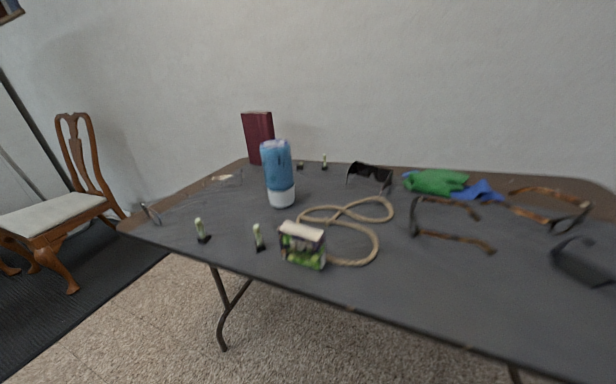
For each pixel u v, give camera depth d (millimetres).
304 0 731
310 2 726
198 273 1365
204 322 1072
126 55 1166
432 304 314
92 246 1702
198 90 1074
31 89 1743
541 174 678
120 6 1043
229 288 1243
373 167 689
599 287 304
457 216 496
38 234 1146
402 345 910
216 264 432
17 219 1249
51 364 956
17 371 941
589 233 414
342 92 809
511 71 606
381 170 671
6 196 1870
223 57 942
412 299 323
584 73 555
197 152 1274
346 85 793
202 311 1127
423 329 284
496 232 438
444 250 405
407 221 494
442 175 607
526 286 327
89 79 1385
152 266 1447
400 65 702
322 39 759
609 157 602
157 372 895
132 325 1089
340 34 731
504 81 621
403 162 830
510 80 615
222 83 1001
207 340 993
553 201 517
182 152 1329
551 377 239
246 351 938
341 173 777
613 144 588
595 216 456
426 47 657
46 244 1168
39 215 1261
